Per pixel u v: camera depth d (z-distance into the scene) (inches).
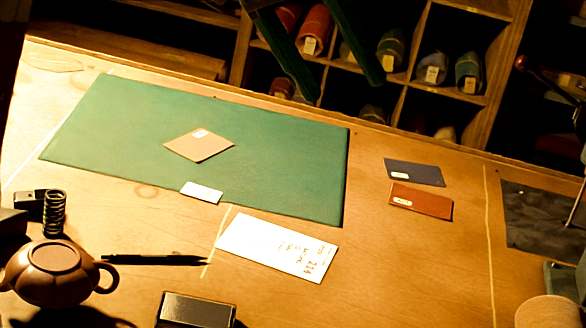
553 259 53.35
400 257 50.18
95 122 56.56
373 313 45.13
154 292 43.03
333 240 50.32
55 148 52.76
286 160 57.31
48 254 39.29
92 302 41.39
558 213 58.68
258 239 48.79
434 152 62.88
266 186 53.95
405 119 128.11
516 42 111.98
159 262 45.21
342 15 30.26
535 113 133.87
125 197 49.80
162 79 64.27
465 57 121.50
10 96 20.28
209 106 61.86
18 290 37.97
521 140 132.33
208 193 51.77
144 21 144.39
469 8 111.18
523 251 53.45
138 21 144.55
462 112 136.98
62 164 51.36
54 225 44.71
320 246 49.43
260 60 134.19
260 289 44.99
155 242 46.65
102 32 131.71
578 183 63.42
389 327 44.38
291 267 47.12
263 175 55.03
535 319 43.38
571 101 53.67
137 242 46.32
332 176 56.70
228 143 57.51
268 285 45.42
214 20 118.05
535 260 52.83
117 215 48.09
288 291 45.32
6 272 38.73
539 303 44.35
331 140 61.10
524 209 58.18
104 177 51.16
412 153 62.02
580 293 48.72
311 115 64.03
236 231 49.03
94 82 61.55
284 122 62.05
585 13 116.27
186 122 59.09
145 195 50.40
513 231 55.33
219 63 130.42
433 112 135.26
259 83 130.47
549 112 135.19
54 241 40.05
